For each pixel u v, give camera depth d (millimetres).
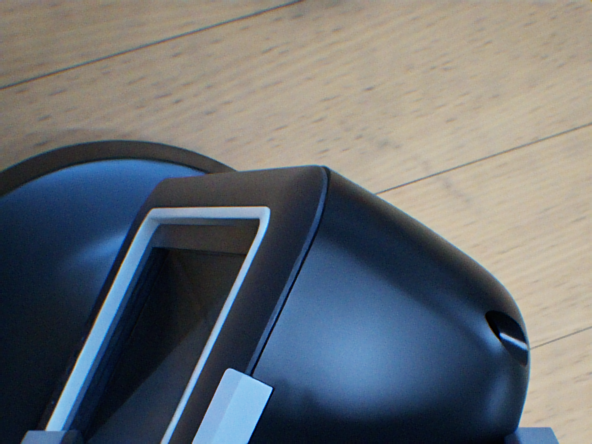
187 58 336
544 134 359
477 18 352
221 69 338
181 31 335
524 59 356
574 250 363
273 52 341
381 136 349
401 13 348
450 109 352
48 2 328
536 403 364
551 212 361
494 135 356
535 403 364
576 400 366
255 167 342
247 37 339
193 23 336
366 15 345
